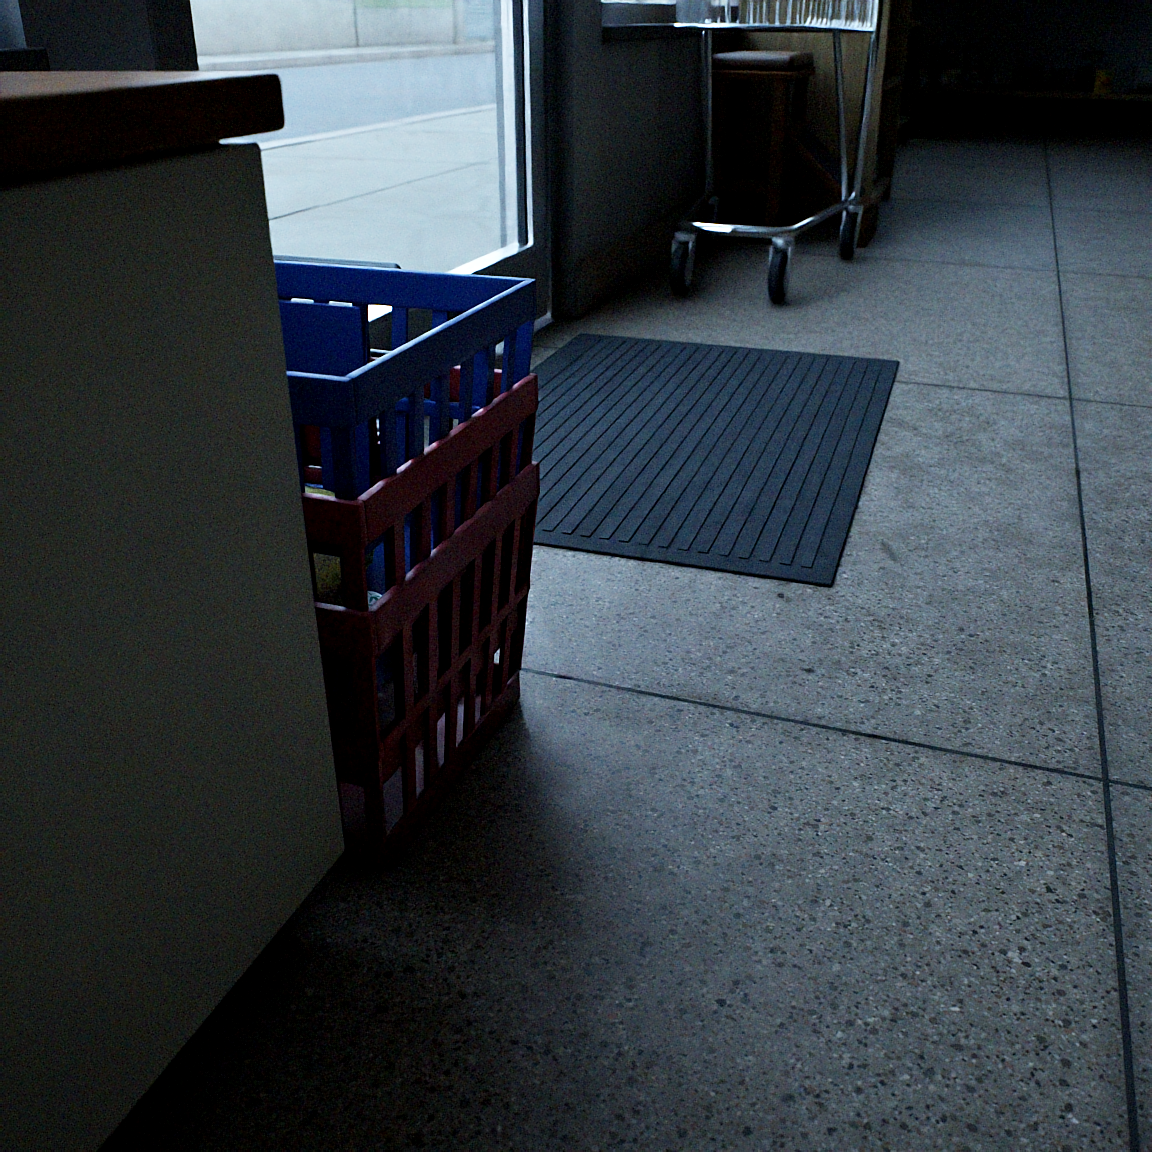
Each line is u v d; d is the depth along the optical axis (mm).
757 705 943
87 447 421
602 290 2239
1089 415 1617
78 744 441
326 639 666
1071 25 5655
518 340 825
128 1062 500
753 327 2068
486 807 824
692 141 2741
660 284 2395
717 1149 573
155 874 499
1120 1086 604
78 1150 476
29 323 386
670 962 688
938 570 1169
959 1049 628
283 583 562
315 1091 605
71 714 435
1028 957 689
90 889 460
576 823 807
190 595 493
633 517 1284
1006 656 1013
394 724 721
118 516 443
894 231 2977
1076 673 986
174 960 522
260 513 534
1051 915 721
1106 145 4991
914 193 3609
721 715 930
